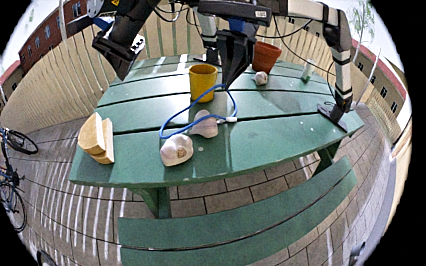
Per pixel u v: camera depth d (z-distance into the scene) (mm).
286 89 483
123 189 845
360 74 1289
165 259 297
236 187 901
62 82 861
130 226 369
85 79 971
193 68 363
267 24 137
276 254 517
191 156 273
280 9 163
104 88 1130
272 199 453
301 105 413
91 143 215
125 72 238
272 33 955
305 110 395
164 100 397
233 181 933
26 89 553
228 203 822
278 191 856
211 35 449
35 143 904
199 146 290
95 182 215
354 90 1729
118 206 749
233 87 456
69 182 776
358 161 903
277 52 448
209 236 370
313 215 365
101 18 132
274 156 273
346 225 439
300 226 348
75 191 737
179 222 404
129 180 229
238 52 211
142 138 300
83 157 250
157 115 352
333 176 476
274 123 342
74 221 550
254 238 352
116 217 689
